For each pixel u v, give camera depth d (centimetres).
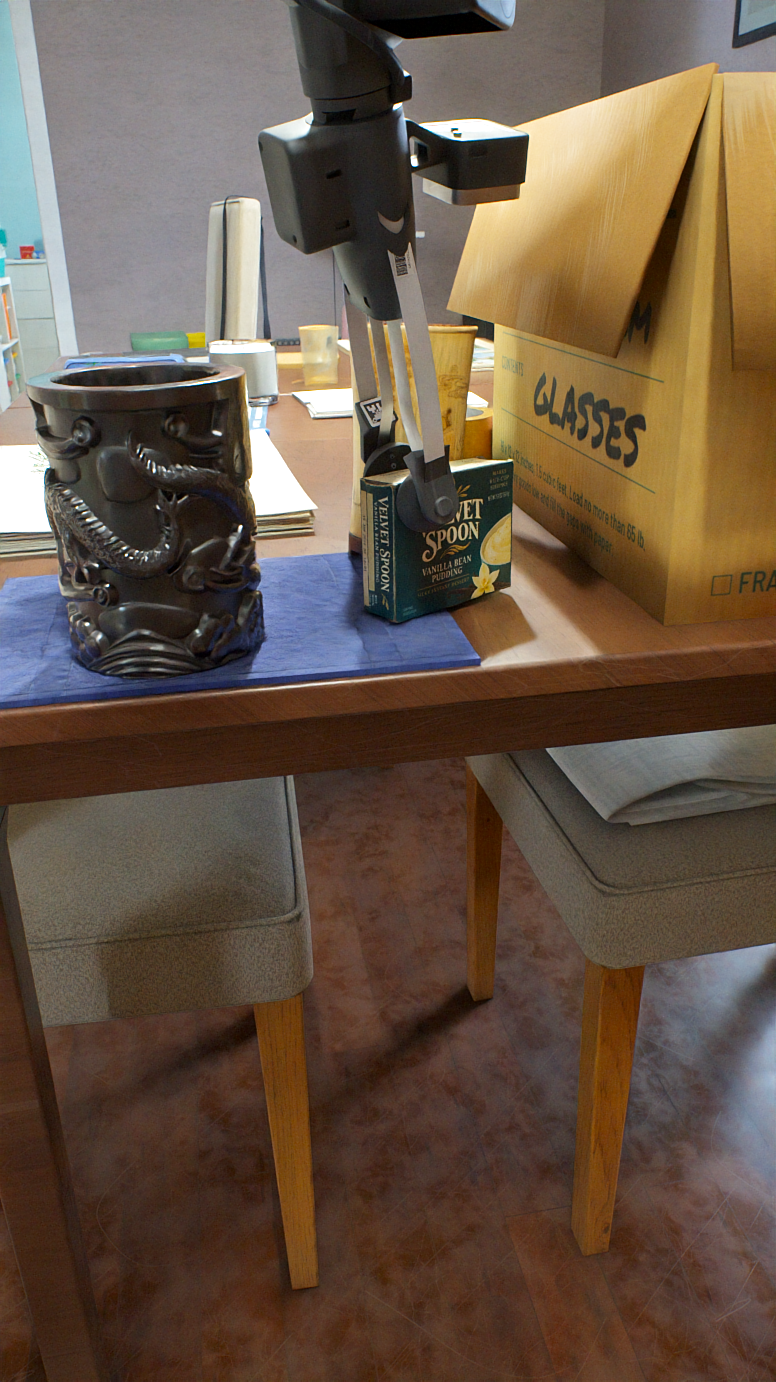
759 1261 108.0
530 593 72.3
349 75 47.7
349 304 60.7
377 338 59.5
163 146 405.2
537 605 70.0
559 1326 102.1
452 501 61.5
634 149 61.0
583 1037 100.8
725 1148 121.2
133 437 53.7
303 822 190.3
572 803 101.8
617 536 72.0
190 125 404.0
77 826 99.8
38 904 88.7
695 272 57.4
